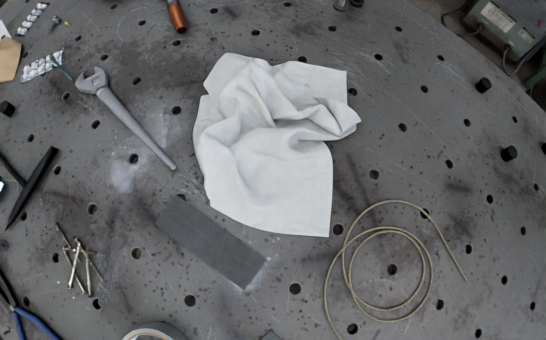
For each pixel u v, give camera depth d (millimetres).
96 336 335
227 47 461
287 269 367
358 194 395
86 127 420
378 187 398
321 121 398
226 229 381
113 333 337
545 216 385
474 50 479
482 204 392
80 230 375
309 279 364
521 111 443
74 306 345
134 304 350
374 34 476
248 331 344
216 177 388
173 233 375
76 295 349
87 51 463
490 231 380
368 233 380
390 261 370
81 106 430
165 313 348
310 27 476
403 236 379
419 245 375
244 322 347
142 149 410
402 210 389
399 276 364
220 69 441
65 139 414
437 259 369
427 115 432
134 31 474
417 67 458
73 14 494
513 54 1420
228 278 360
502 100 448
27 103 434
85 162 404
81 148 410
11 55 447
